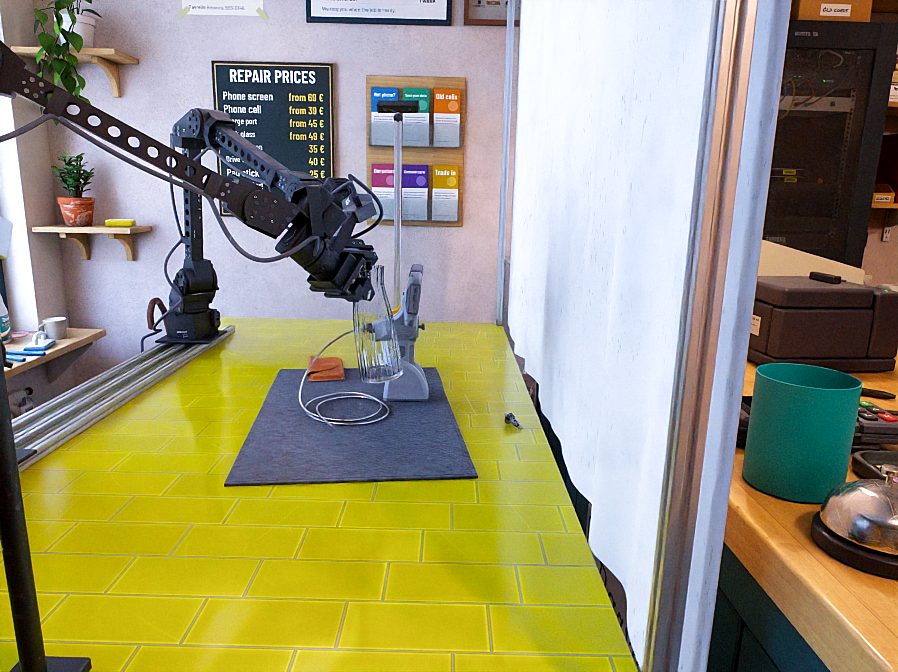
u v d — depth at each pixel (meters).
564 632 0.613
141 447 1.025
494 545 0.763
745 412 0.653
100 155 2.464
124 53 2.275
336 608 0.641
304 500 0.863
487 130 2.463
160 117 2.436
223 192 0.953
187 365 1.501
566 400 1.019
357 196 1.080
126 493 0.871
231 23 2.365
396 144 1.893
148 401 1.244
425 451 1.024
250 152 1.360
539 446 1.064
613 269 0.767
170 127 2.445
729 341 0.431
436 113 2.427
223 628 0.608
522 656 0.580
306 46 2.386
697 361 0.420
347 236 1.079
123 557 0.721
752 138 0.402
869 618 0.382
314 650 0.582
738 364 0.422
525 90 1.642
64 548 0.736
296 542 0.760
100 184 2.489
